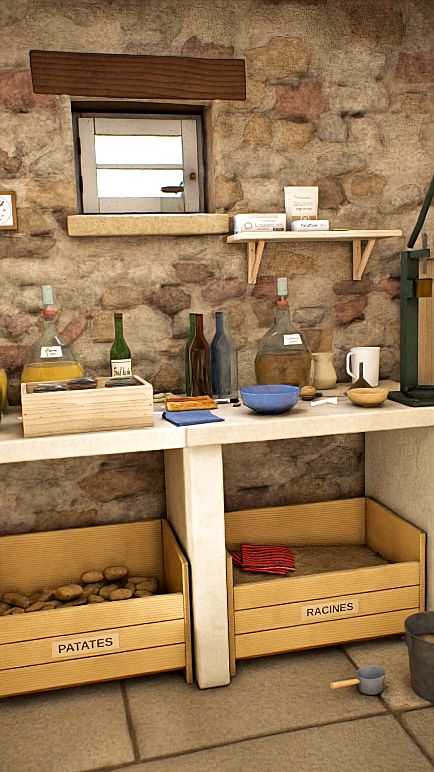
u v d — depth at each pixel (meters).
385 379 2.791
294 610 2.227
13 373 2.445
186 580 2.128
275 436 2.014
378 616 2.302
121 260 2.478
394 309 2.741
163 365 2.558
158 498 2.627
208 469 2.044
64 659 2.072
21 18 2.283
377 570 2.278
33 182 2.372
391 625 2.318
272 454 2.698
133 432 1.917
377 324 2.727
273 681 2.177
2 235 2.355
